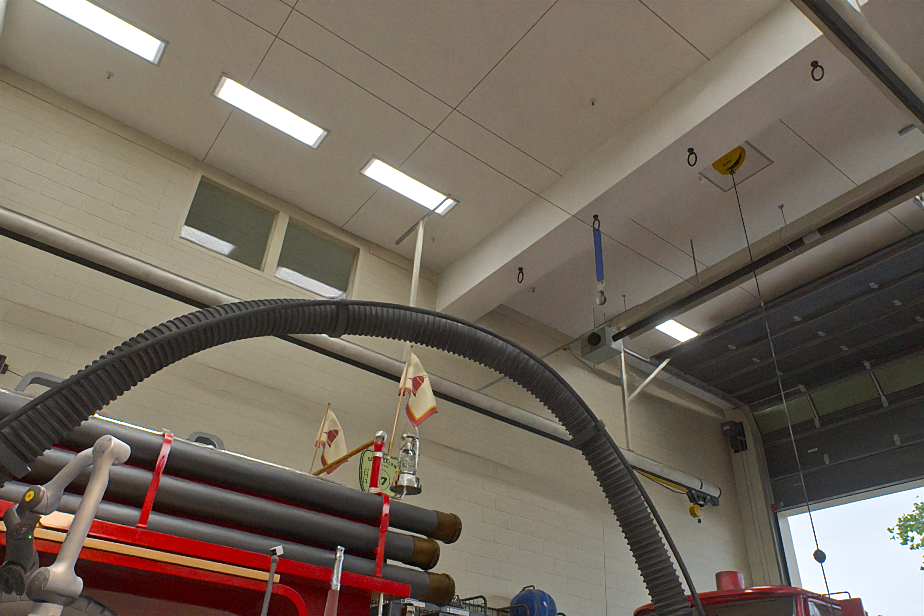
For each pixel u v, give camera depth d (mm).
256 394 7326
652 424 11359
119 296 6885
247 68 7022
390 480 7842
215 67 7034
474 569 8050
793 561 10983
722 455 12222
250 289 7829
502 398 9518
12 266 6399
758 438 11966
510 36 6546
